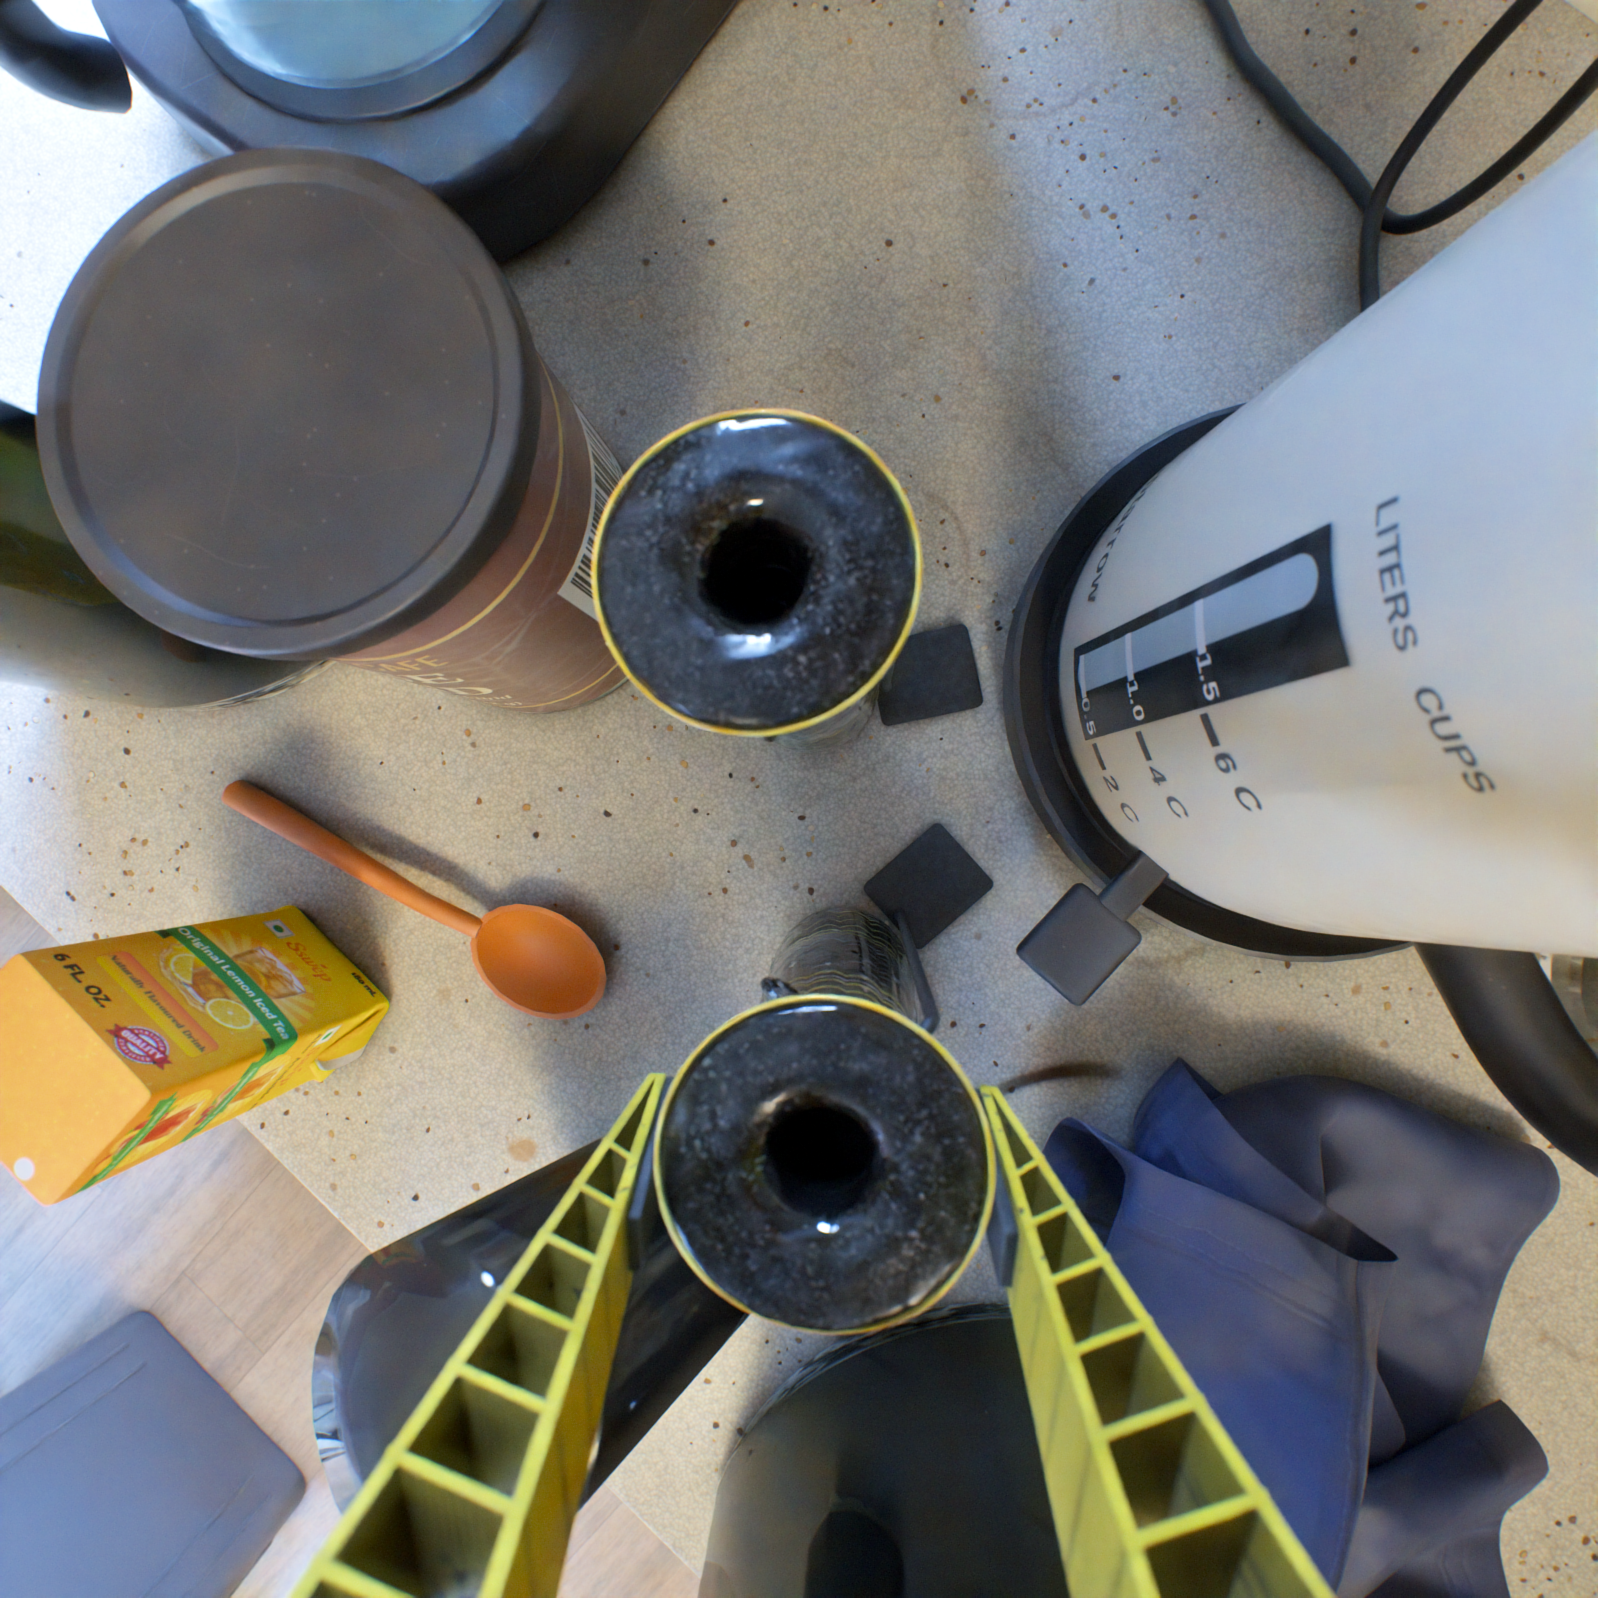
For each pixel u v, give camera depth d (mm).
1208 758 179
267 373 168
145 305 170
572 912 302
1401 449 116
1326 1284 233
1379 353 129
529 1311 101
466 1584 86
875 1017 125
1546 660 98
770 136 302
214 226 169
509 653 220
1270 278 286
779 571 187
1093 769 242
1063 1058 287
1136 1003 285
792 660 126
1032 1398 109
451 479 164
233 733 315
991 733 291
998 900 290
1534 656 99
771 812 297
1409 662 117
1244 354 286
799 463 127
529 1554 81
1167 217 289
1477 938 160
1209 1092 281
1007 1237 119
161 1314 1282
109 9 278
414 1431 86
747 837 297
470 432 164
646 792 301
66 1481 1052
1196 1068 283
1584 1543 270
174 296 170
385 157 268
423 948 307
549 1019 302
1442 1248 267
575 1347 96
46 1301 1298
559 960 300
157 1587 1034
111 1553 1028
